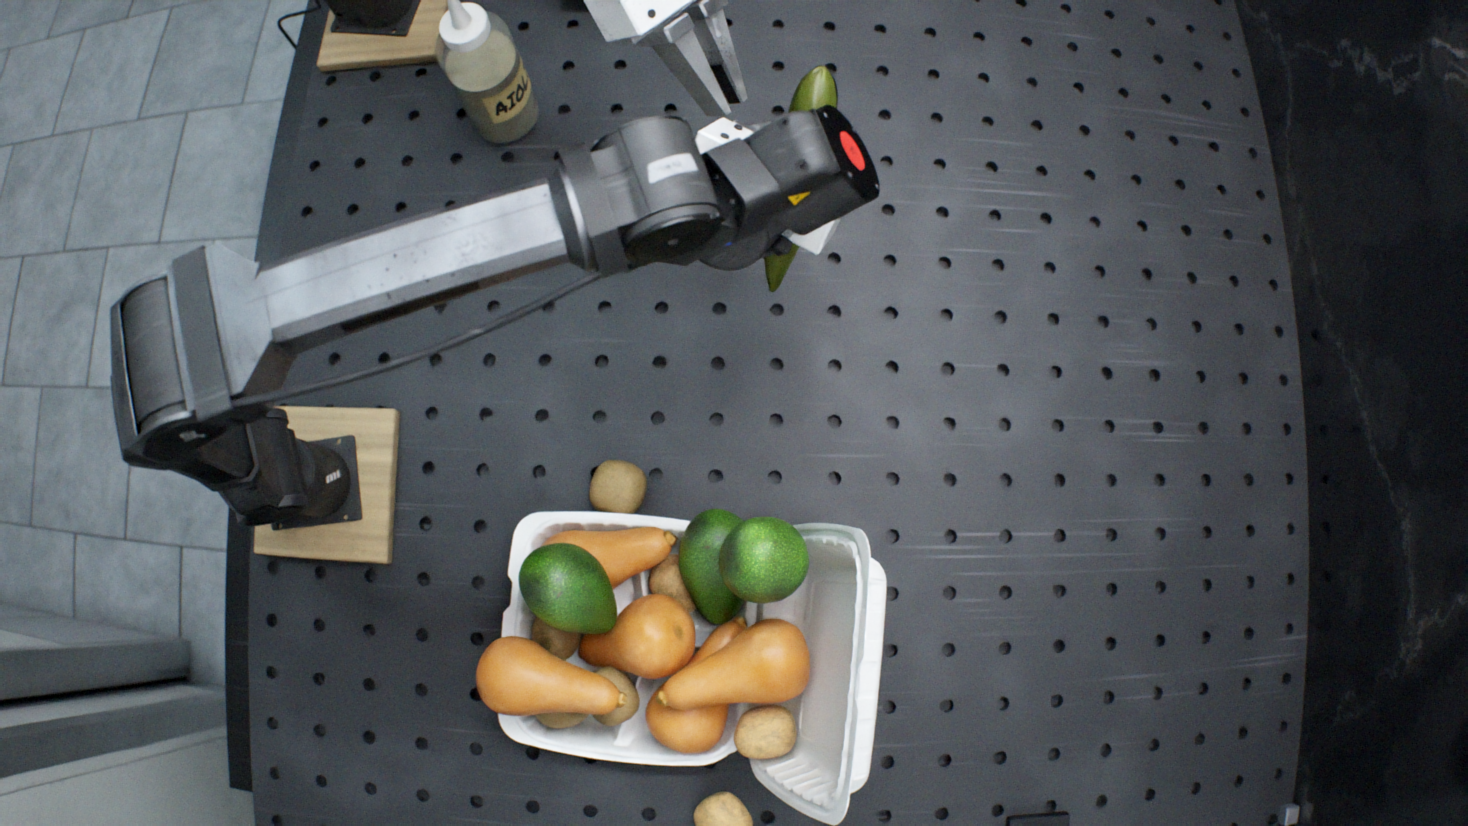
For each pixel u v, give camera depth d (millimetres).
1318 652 794
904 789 805
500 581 838
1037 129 922
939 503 848
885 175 900
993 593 834
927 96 915
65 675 1252
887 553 841
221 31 1954
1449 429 604
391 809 802
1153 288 881
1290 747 802
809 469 854
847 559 702
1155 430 870
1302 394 862
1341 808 697
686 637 753
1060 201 896
